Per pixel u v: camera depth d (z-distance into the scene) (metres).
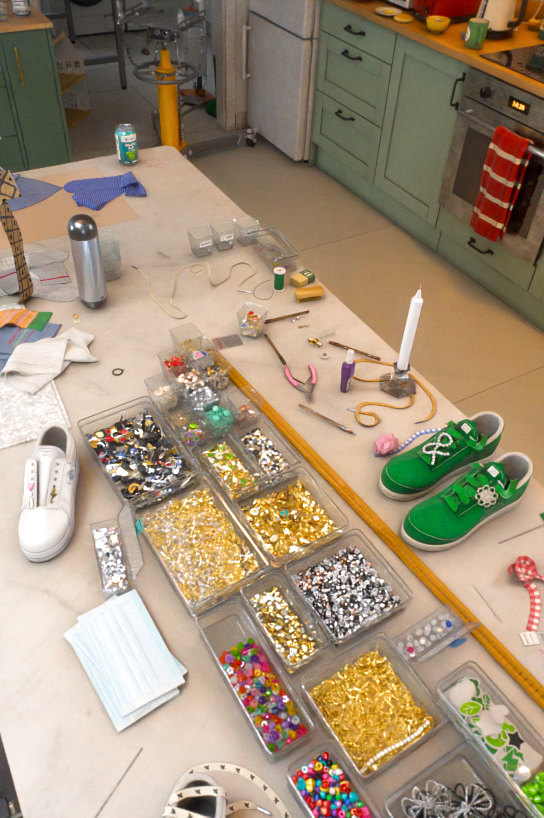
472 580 1.130
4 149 3.233
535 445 2.422
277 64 3.792
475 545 1.181
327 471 1.282
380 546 1.172
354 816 0.843
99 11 5.544
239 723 0.949
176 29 3.288
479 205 2.813
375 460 1.316
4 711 0.950
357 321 1.641
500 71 2.602
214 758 0.916
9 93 3.095
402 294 3.080
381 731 0.943
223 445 1.309
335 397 1.442
